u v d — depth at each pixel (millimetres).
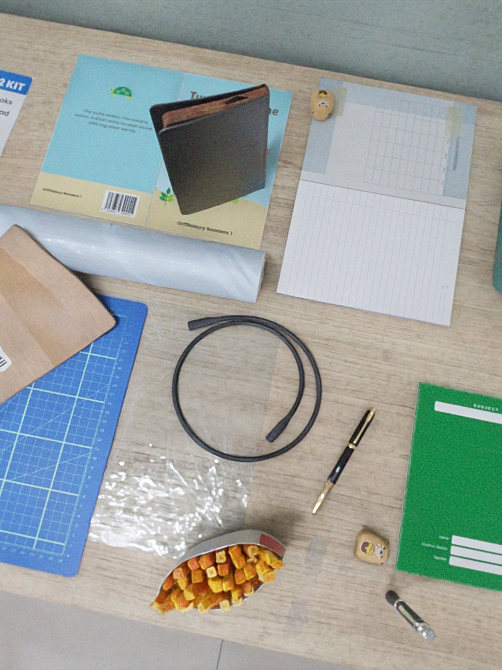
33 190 646
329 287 618
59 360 593
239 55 692
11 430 580
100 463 573
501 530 560
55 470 571
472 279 627
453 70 673
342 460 570
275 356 604
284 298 619
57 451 576
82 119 668
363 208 640
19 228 558
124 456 578
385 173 652
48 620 1224
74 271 624
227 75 685
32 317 600
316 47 682
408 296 616
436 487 569
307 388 596
